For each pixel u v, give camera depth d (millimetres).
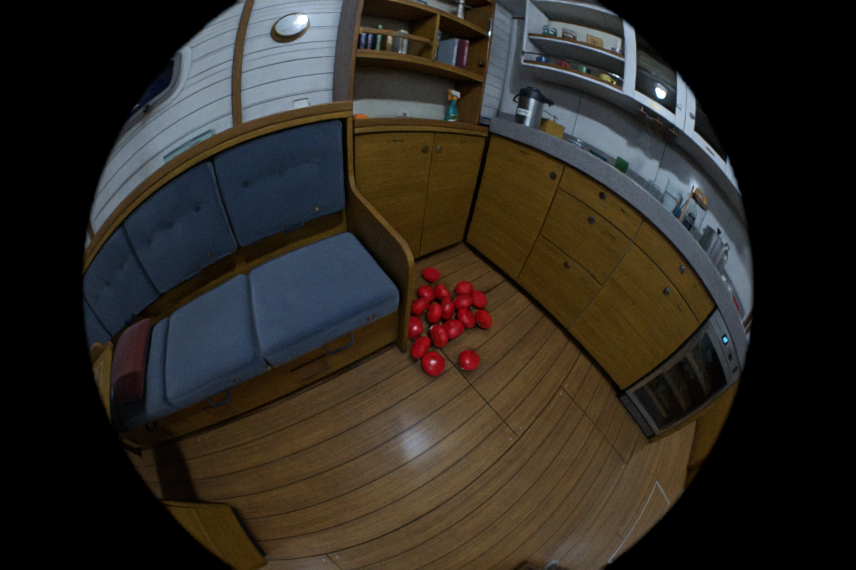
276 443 587
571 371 933
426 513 484
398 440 699
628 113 458
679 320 405
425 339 927
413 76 749
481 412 799
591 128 740
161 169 206
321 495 479
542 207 930
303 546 260
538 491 509
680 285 388
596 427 683
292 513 377
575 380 893
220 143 336
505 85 1015
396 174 859
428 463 639
